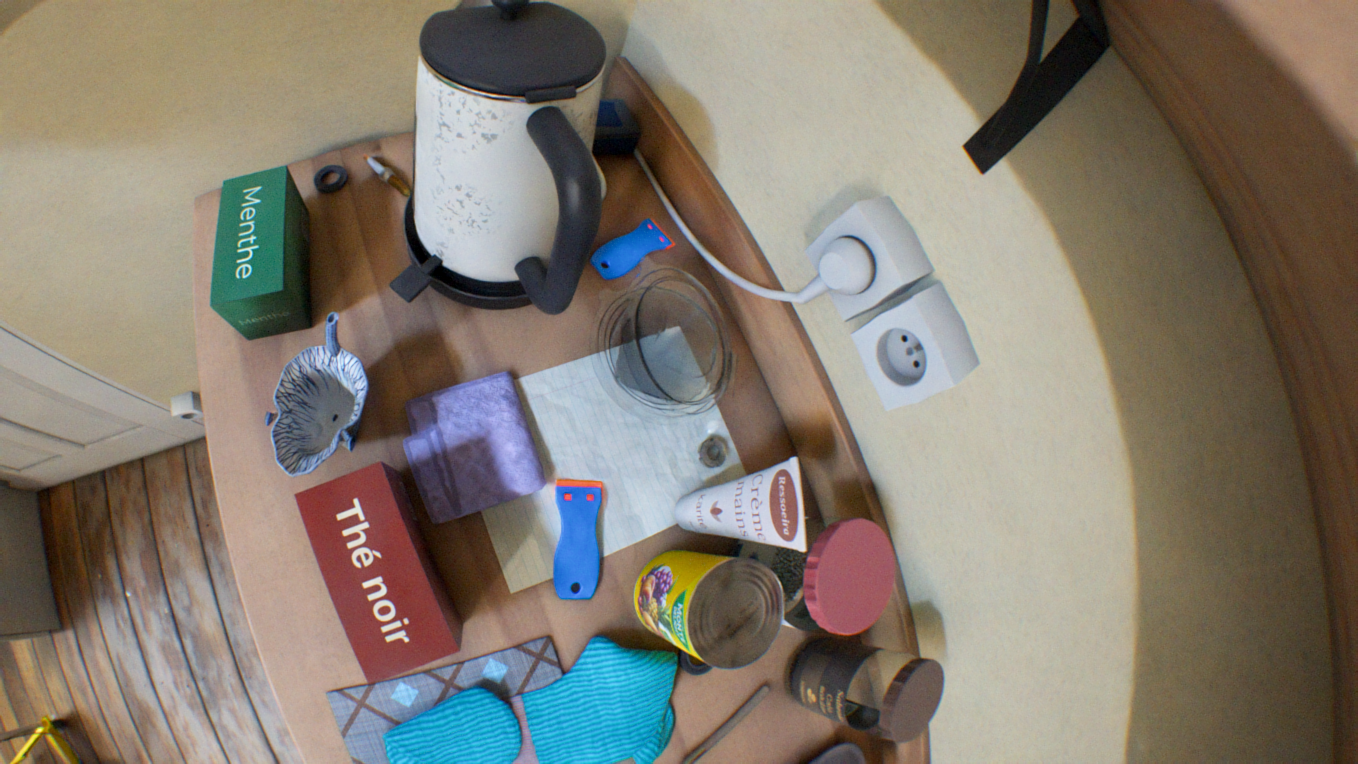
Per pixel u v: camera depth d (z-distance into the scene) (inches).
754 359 16.67
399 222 17.21
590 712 11.65
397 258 16.64
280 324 14.51
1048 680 4.60
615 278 17.18
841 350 12.88
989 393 7.87
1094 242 4.11
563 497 13.91
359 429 14.33
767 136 13.00
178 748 31.24
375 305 15.89
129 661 34.07
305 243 15.88
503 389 14.90
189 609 37.97
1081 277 4.68
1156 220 2.24
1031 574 6.33
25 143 9.82
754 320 16.00
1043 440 6.26
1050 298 5.66
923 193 8.47
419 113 10.70
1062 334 5.48
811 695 10.70
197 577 39.39
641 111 18.29
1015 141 5.35
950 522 9.45
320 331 15.35
